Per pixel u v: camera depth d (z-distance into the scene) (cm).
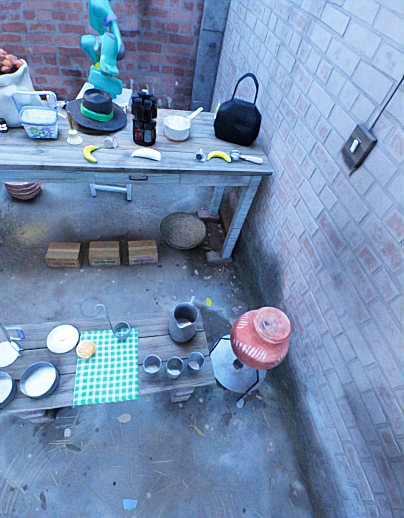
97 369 113.1
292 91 154.1
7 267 214.7
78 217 256.0
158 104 299.7
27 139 151.4
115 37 151.4
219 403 181.0
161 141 170.8
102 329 123.4
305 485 160.5
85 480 147.6
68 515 137.6
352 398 121.9
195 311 117.0
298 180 152.7
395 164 96.7
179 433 167.6
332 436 135.9
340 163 121.8
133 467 154.4
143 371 115.7
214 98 290.9
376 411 109.4
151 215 272.4
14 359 110.3
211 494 152.7
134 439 162.2
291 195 159.8
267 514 151.0
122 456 156.5
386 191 100.8
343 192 120.8
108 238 247.1
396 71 93.1
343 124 118.9
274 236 181.7
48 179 153.7
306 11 137.6
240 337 135.9
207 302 223.9
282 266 173.4
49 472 146.9
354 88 112.0
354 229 116.1
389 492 103.2
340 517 131.6
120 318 127.8
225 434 171.1
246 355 133.8
